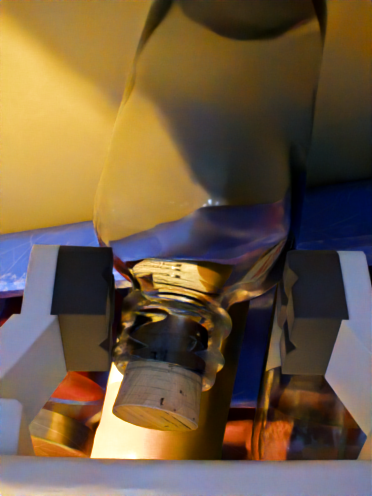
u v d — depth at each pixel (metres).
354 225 0.215
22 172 0.276
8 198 0.295
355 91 0.204
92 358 0.143
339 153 0.230
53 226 0.300
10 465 0.106
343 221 0.219
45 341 0.132
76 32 0.205
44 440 0.292
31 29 0.207
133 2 0.191
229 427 0.407
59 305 0.134
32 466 0.106
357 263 0.142
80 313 0.133
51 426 0.294
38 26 0.205
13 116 0.246
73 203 0.289
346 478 0.106
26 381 0.132
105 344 0.141
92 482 0.104
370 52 0.190
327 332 0.137
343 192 0.229
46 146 0.258
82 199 0.285
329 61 0.196
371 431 0.125
